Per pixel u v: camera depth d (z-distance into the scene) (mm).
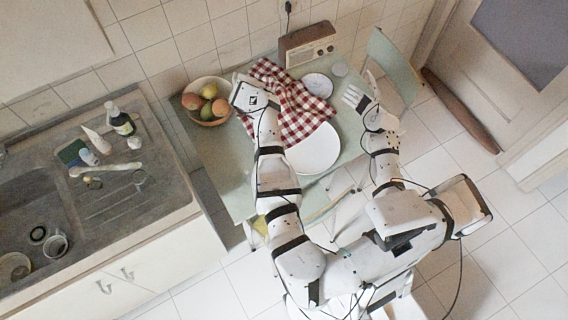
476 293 2078
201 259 1885
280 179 1137
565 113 1839
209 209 2285
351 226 2237
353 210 2277
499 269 2130
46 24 817
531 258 2154
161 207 1347
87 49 916
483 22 2140
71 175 1367
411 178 2362
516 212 2266
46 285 1241
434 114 2552
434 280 2108
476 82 2385
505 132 2344
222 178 1557
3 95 900
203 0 1395
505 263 2143
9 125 1400
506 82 2167
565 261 2146
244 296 2079
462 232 979
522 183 2280
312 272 862
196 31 1495
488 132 2472
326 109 1683
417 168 2389
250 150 1609
